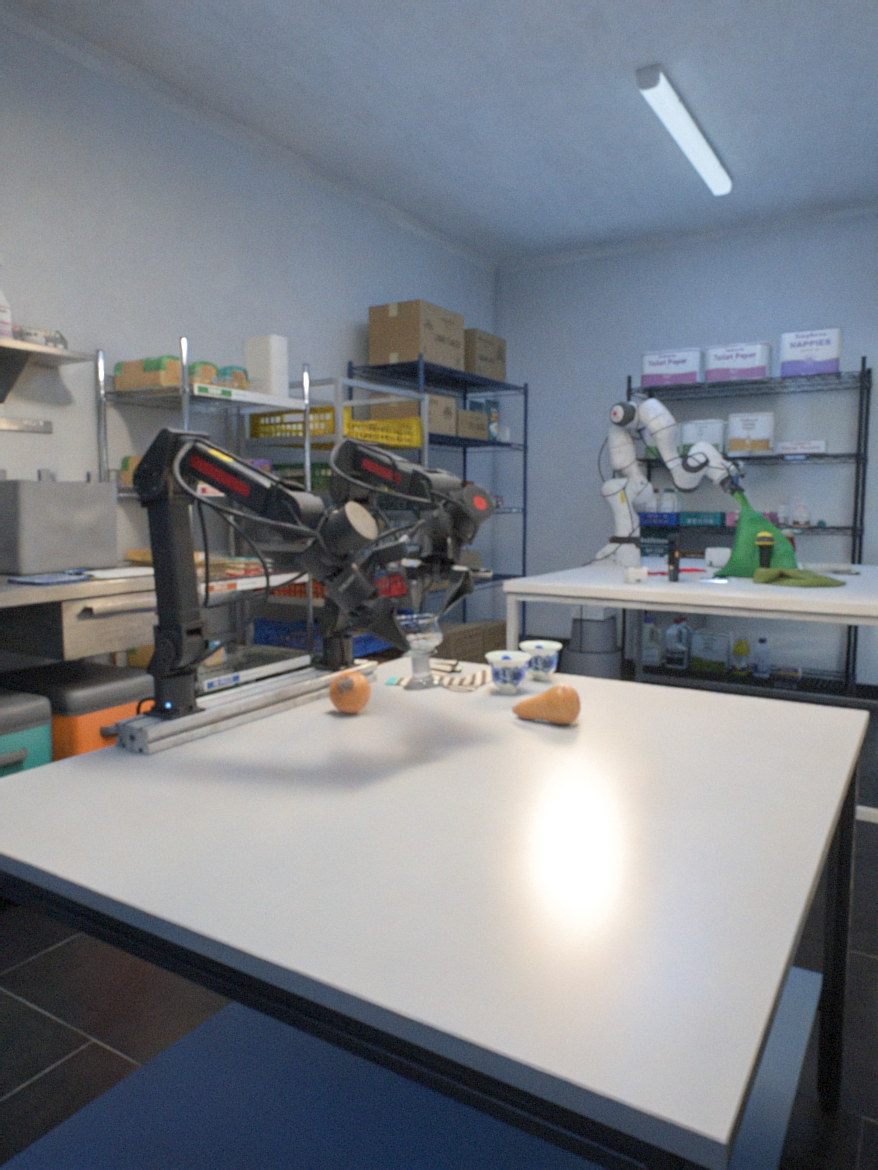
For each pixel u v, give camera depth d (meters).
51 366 2.781
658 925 0.730
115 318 2.986
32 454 2.740
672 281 4.869
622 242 4.954
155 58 2.884
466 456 5.157
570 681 1.705
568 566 5.381
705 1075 0.540
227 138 3.401
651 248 4.915
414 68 2.953
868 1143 1.423
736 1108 0.512
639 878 0.821
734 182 4.022
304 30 2.713
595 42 2.786
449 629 4.487
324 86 3.081
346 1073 1.270
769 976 0.652
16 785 1.090
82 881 0.816
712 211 4.428
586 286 5.148
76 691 2.332
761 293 4.618
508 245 5.018
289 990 0.668
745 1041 0.574
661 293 4.909
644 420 3.374
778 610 2.462
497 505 4.739
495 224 4.634
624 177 3.958
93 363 2.919
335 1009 0.643
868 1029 1.729
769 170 3.875
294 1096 1.222
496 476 5.601
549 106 3.240
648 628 4.715
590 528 5.278
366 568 1.172
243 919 0.742
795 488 4.616
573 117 3.334
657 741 1.283
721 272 4.720
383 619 1.140
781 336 4.223
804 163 3.795
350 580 1.140
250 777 1.120
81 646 2.276
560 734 1.322
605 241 4.942
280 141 3.554
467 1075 0.604
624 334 5.049
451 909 0.759
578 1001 0.620
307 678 1.557
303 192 3.817
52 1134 1.149
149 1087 1.241
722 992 0.631
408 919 0.741
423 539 3.787
